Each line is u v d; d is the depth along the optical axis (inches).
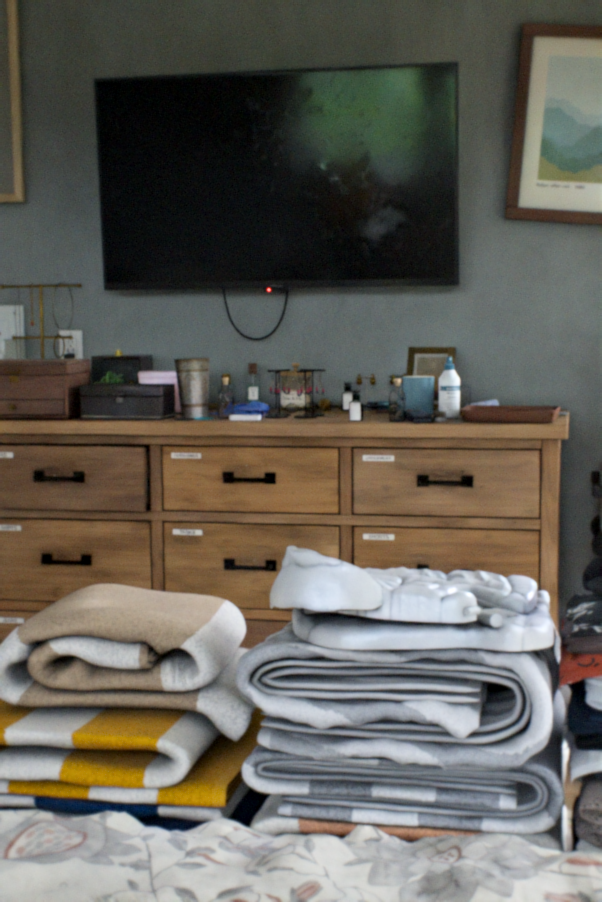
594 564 58.29
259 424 126.54
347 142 135.05
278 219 137.80
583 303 139.34
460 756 50.33
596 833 51.14
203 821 54.89
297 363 142.12
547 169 137.93
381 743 51.02
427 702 50.85
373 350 144.26
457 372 142.69
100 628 56.80
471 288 141.49
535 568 123.77
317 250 137.54
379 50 140.87
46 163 149.47
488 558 124.55
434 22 139.45
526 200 138.79
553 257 139.47
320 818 52.44
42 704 57.35
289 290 139.01
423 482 123.42
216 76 136.55
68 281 150.37
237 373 147.54
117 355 142.36
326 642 50.90
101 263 149.38
